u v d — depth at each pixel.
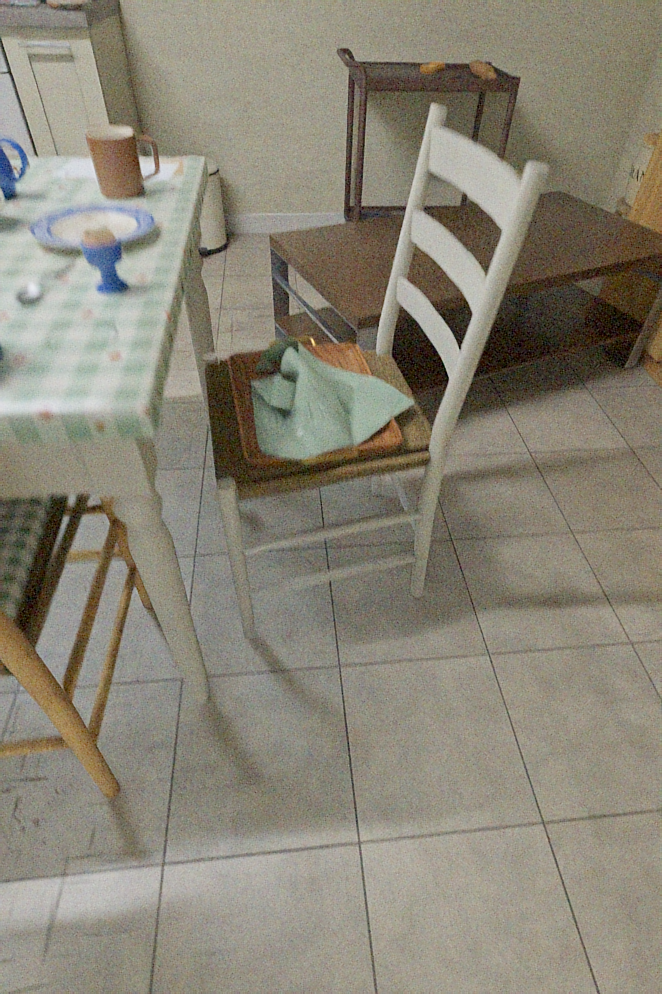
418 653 1.200
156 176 0.988
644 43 2.502
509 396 1.903
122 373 0.582
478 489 1.570
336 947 0.844
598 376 2.009
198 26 2.308
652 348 1.950
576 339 1.868
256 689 1.132
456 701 1.125
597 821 0.977
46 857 0.916
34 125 2.021
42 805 0.970
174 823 0.956
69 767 1.016
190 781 1.005
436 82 2.135
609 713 1.116
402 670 1.171
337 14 2.325
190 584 1.312
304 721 1.088
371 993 0.808
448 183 2.837
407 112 2.599
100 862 0.913
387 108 2.580
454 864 0.925
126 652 1.183
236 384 1.082
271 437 0.975
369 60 2.446
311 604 1.281
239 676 1.151
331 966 0.828
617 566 1.386
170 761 1.028
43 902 0.873
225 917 0.866
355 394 1.079
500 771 1.032
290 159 2.689
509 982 0.821
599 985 0.821
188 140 2.591
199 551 1.383
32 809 0.966
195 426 1.738
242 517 1.469
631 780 1.027
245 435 0.973
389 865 0.921
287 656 1.186
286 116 2.563
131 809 0.970
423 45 2.427
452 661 1.189
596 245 1.725
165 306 0.690
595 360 2.088
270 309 2.307
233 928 0.857
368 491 1.552
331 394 1.007
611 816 0.983
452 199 2.894
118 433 0.560
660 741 1.079
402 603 1.290
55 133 2.051
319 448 0.915
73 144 2.081
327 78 2.477
